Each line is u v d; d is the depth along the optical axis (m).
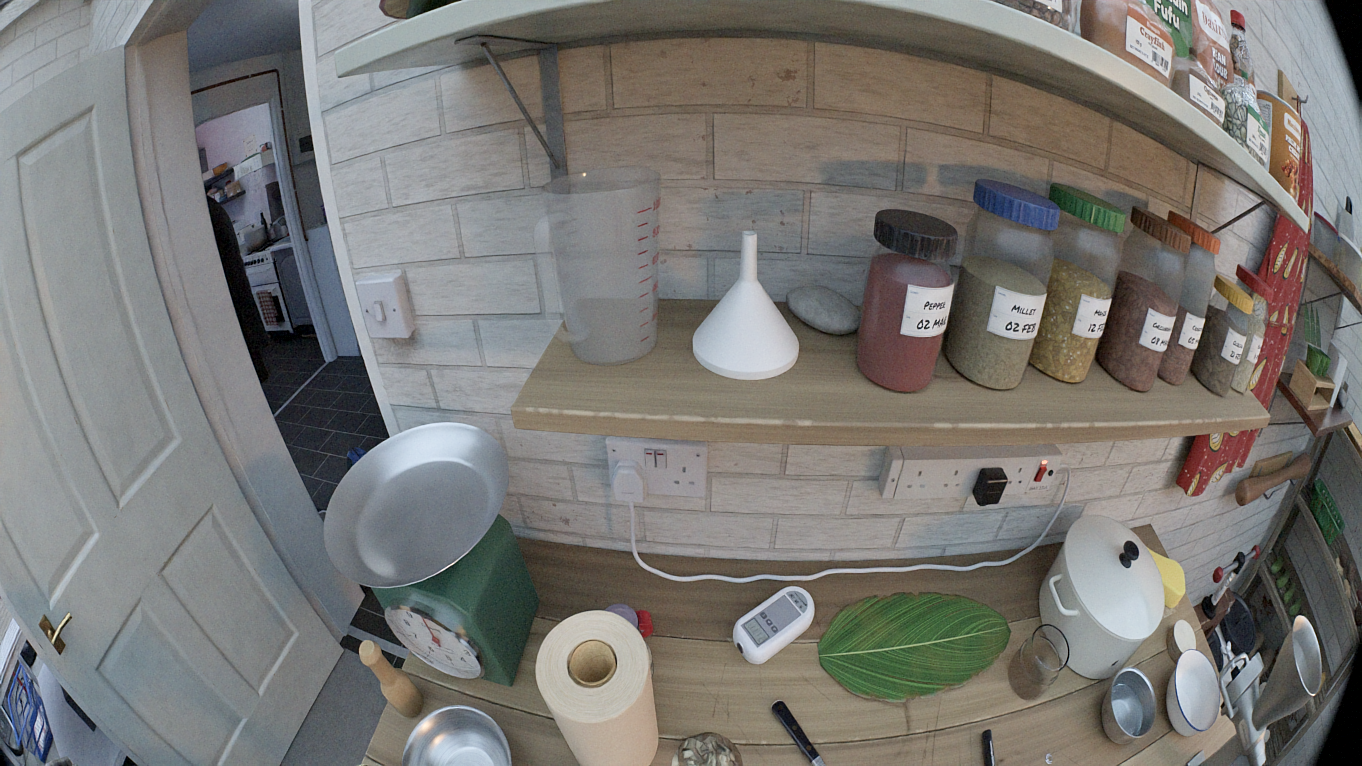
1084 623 0.454
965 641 0.576
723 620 0.682
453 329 0.644
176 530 0.760
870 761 0.471
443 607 0.503
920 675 0.543
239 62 1.919
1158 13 0.214
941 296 0.344
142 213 0.632
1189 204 0.351
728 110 0.466
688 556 0.793
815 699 0.560
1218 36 0.169
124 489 0.592
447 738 0.507
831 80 0.432
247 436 1.101
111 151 0.460
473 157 0.523
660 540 0.782
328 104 0.499
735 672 0.609
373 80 0.482
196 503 0.845
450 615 0.509
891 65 0.410
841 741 0.504
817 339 0.479
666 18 0.339
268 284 3.502
